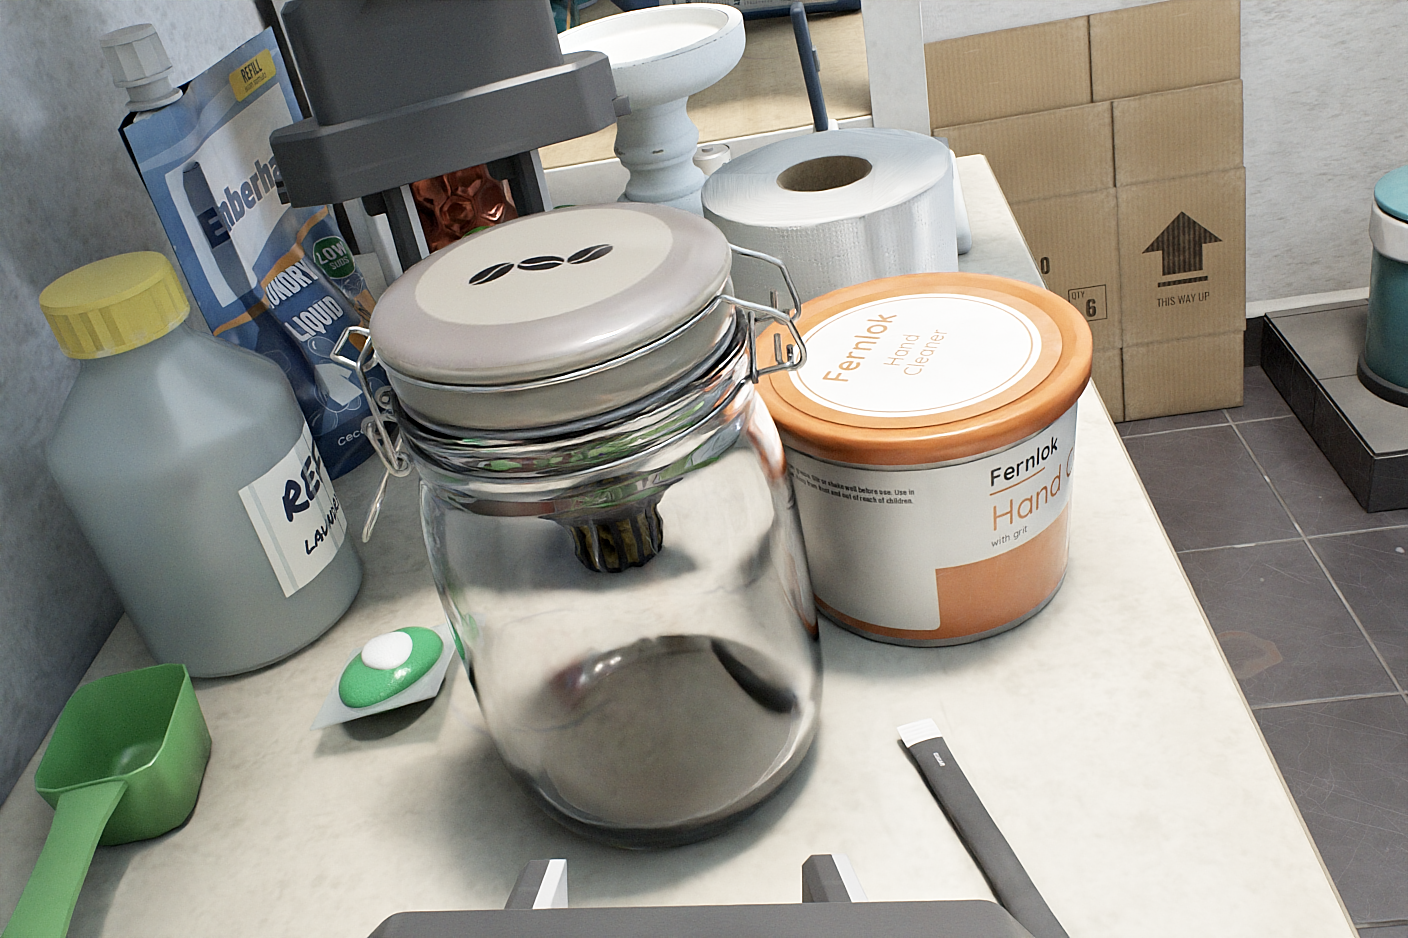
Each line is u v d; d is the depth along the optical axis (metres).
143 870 0.413
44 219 0.550
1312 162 1.889
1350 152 1.878
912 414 0.389
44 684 0.509
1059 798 0.369
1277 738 1.426
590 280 0.306
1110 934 0.330
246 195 0.579
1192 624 0.419
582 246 0.324
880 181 0.533
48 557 0.522
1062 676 0.410
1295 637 1.550
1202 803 0.359
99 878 0.414
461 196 0.579
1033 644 0.425
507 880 0.382
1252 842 0.345
